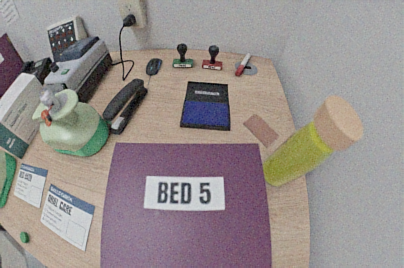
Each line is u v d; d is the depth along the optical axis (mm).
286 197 263
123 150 255
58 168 276
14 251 482
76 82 320
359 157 175
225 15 397
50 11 312
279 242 219
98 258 193
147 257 171
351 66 188
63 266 165
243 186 229
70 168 279
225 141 325
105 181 272
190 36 474
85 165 286
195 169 243
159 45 509
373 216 116
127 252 172
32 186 240
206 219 204
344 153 213
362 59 157
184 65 439
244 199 219
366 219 128
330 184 239
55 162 283
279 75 515
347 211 176
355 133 109
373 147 146
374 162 140
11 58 340
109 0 342
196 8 385
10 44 298
